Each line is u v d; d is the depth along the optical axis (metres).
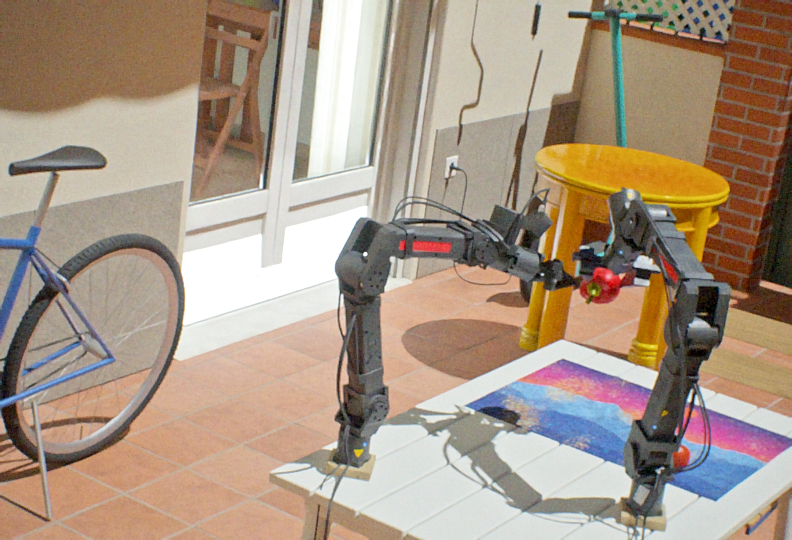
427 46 6.116
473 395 3.313
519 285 6.203
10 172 3.772
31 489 4.230
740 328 3.930
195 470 4.472
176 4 4.773
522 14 6.539
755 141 6.706
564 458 3.064
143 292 5.004
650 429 2.776
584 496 2.911
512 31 6.509
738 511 2.937
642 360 5.766
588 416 3.284
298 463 2.884
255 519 4.235
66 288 4.053
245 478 4.464
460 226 2.904
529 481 2.942
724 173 6.811
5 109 4.318
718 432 3.293
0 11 4.208
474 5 6.204
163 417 4.788
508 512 2.806
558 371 3.513
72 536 4.017
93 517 4.127
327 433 4.832
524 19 6.565
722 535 2.838
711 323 2.679
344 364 5.403
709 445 2.702
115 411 4.784
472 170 6.536
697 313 2.688
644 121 7.035
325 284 6.177
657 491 2.782
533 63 6.733
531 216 2.993
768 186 6.726
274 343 5.506
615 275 2.978
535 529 2.756
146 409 4.828
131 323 4.997
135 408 4.554
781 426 3.376
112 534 4.053
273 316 5.751
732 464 3.142
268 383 5.156
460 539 2.682
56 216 4.586
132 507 4.208
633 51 7.005
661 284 5.693
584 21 7.017
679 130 6.948
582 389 3.426
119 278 4.890
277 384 5.154
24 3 4.270
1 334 3.949
